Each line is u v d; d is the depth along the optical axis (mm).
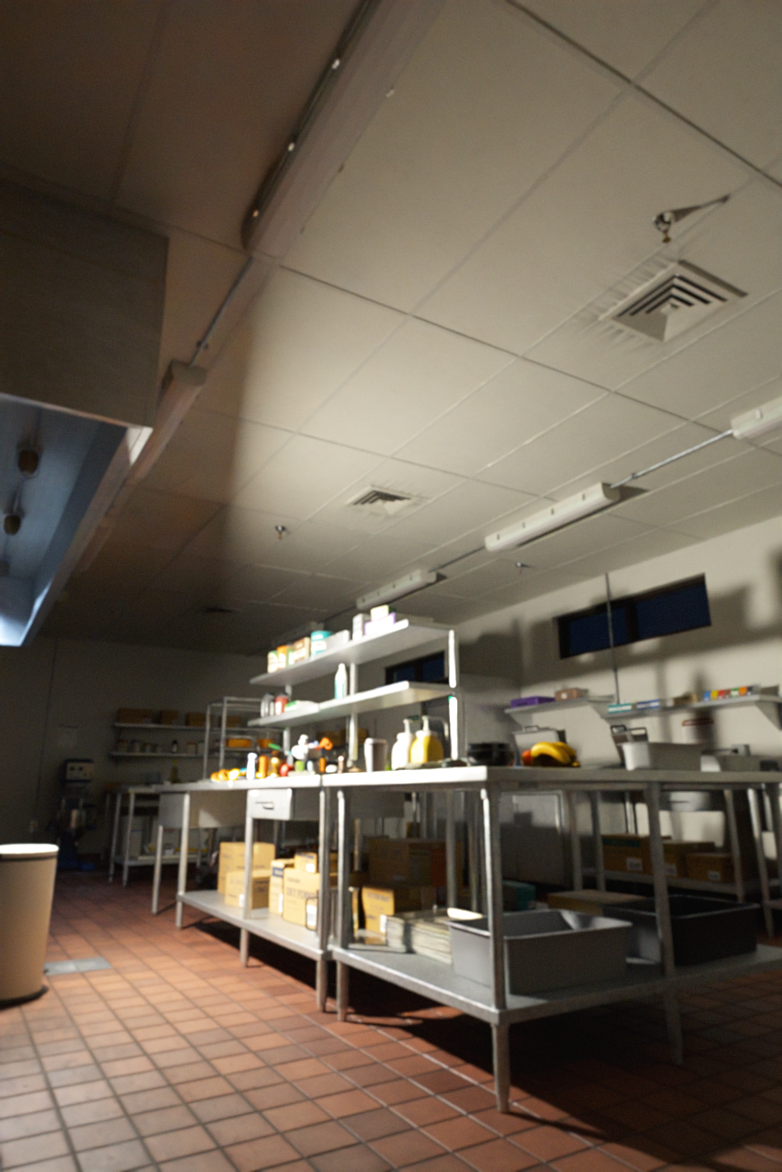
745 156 2359
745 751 5329
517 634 7802
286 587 7211
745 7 1913
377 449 4345
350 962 2709
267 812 3547
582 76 2096
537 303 3061
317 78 2097
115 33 1971
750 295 3018
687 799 4869
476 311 3110
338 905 3114
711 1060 2336
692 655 5888
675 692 5980
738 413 3954
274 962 3746
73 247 2493
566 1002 2116
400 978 2416
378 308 3087
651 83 2117
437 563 6486
